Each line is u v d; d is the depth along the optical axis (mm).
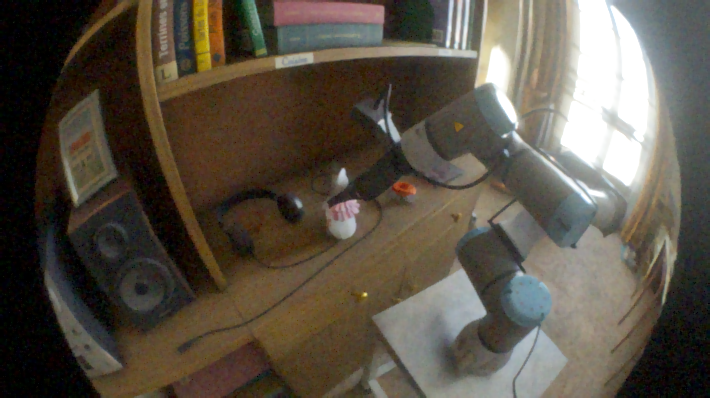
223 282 413
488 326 372
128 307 269
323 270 470
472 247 443
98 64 236
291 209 528
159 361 282
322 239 533
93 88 254
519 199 274
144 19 156
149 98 214
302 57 334
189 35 230
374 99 806
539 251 1539
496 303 360
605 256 1430
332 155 800
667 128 565
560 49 1451
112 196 230
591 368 757
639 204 1274
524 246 394
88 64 207
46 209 164
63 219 224
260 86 539
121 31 220
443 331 493
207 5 222
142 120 382
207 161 533
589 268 1364
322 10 324
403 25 608
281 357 471
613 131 1506
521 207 1932
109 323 285
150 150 422
